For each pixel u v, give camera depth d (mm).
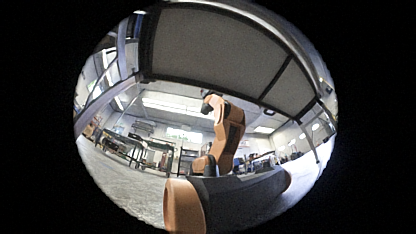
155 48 267
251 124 5962
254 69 350
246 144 6048
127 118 4647
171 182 118
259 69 344
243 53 293
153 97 4161
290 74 314
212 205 82
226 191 113
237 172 3651
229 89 459
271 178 175
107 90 160
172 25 186
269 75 359
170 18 153
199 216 52
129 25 142
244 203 96
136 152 3141
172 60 332
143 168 1555
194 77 412
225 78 411
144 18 100
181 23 184
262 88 434
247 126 5767
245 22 161
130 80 251
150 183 526
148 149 3952
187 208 63
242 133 458
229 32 219
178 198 78
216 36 241
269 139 7204
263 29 155
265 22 125
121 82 208
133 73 253
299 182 175
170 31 210
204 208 82
